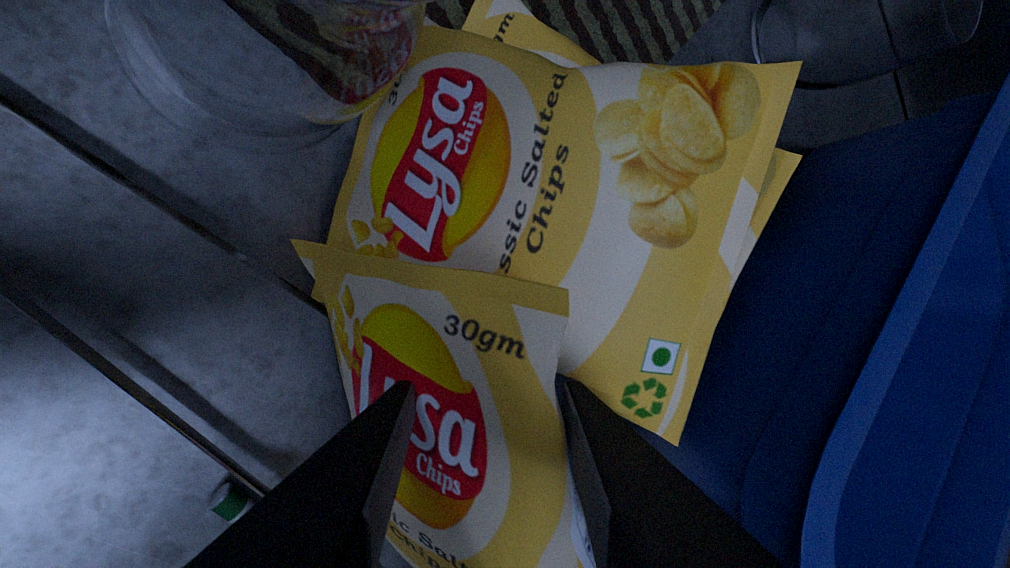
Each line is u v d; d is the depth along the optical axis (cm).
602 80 16.6
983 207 43.1
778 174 23.5
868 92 50.9
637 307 16.3
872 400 24.0
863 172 38.1
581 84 16.7
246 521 9.5
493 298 13.3
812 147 45.6
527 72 17.8
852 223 34.7
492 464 14.2
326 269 18.8
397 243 20.1
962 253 46.6
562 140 16.6
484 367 13.6
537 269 16.7
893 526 39.1
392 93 21.5
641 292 16.2
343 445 12.2
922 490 39.9
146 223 19.4
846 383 26.0
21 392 17.7
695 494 10.5
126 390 17.2
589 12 30.3
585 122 16.4
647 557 8.8
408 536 18.2
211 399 20.8
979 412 42.2
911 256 29.5
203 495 20.8
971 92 50.9
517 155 17.2
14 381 17.6
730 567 8.6
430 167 19.4
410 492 17.1
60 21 17.9
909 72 52.9
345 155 23.3
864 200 35.7
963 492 38.9
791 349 29.9
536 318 12.3
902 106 57.1
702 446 28.9
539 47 22.0
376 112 21.9
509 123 17.5
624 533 9.5
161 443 20.0
